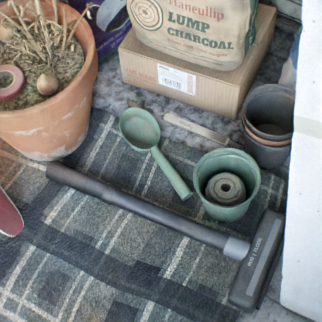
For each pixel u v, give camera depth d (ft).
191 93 3.623
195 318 2.924
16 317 2.991
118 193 3.242
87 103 3.196
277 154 3.227
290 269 2.674
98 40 3.772
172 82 3.620
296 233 2.474
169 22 3.228
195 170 3.033
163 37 3.356
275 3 3.906
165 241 3.185
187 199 3.327
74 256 3.166
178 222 3.113
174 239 3.189
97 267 3.122
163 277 3.066
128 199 3.215
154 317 2.947
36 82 3.038
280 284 3.029
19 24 3.290
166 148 3.522
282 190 3.305
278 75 3.846
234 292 2.866
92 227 3.258
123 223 3.264
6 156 3.577
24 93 3.006
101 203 3.346
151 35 3.406
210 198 3.087
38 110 2.796
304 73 1.900
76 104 2.962
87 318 2.965
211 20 3.067
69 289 3.060
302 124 2.050
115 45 3.961
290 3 3.826
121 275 3.088
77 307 3.002
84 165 3.504
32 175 3.486
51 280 3.095
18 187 3.443
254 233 3.058
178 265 3.100
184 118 3.687
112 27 3.766
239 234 3.174
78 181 3.307
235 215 3.091
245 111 3.167
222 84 3.402
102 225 3.262
